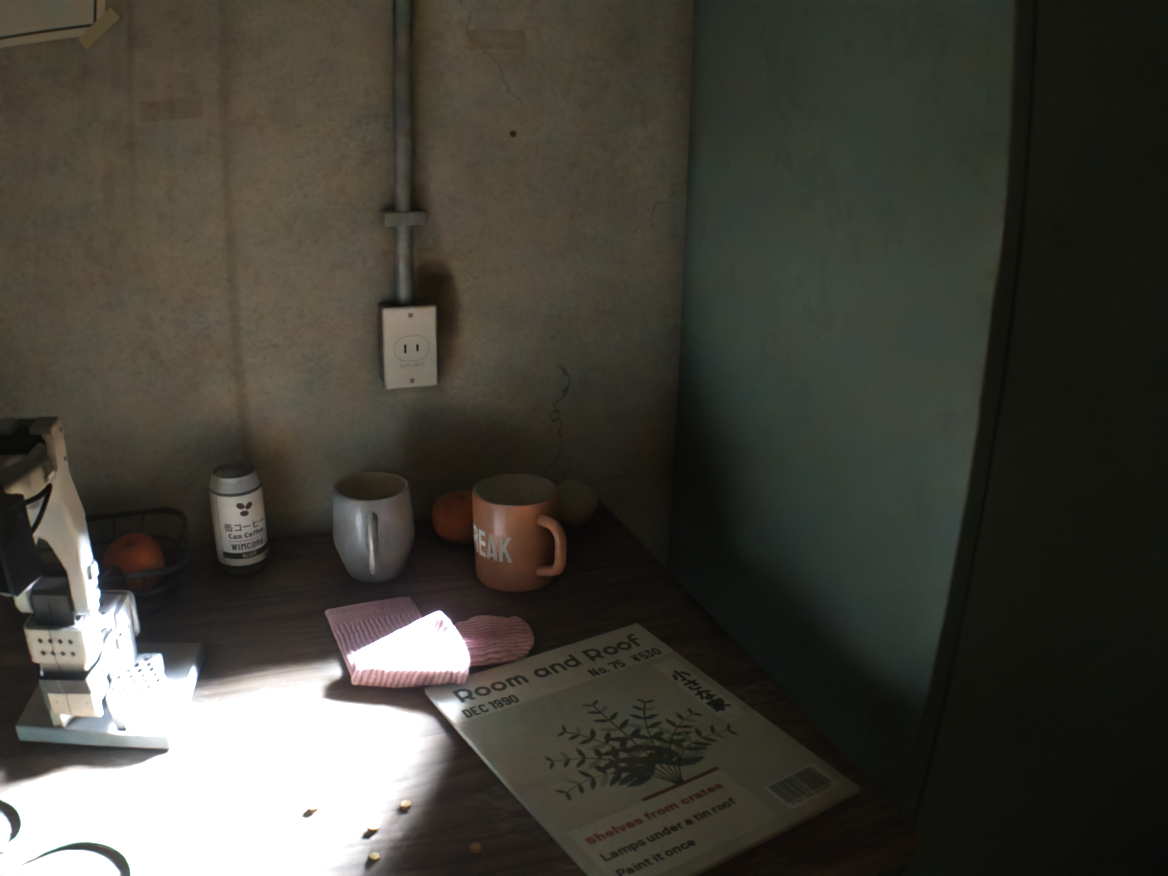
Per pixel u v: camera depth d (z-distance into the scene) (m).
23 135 0.861
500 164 1.043
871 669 0.876
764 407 1.016
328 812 0.668
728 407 1.087
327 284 1.021
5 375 0.928
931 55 0.711
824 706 0.955
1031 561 0.794
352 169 0.992
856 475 0.876
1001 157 0.660
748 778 0.708
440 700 0.795
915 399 0.788
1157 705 0.964
